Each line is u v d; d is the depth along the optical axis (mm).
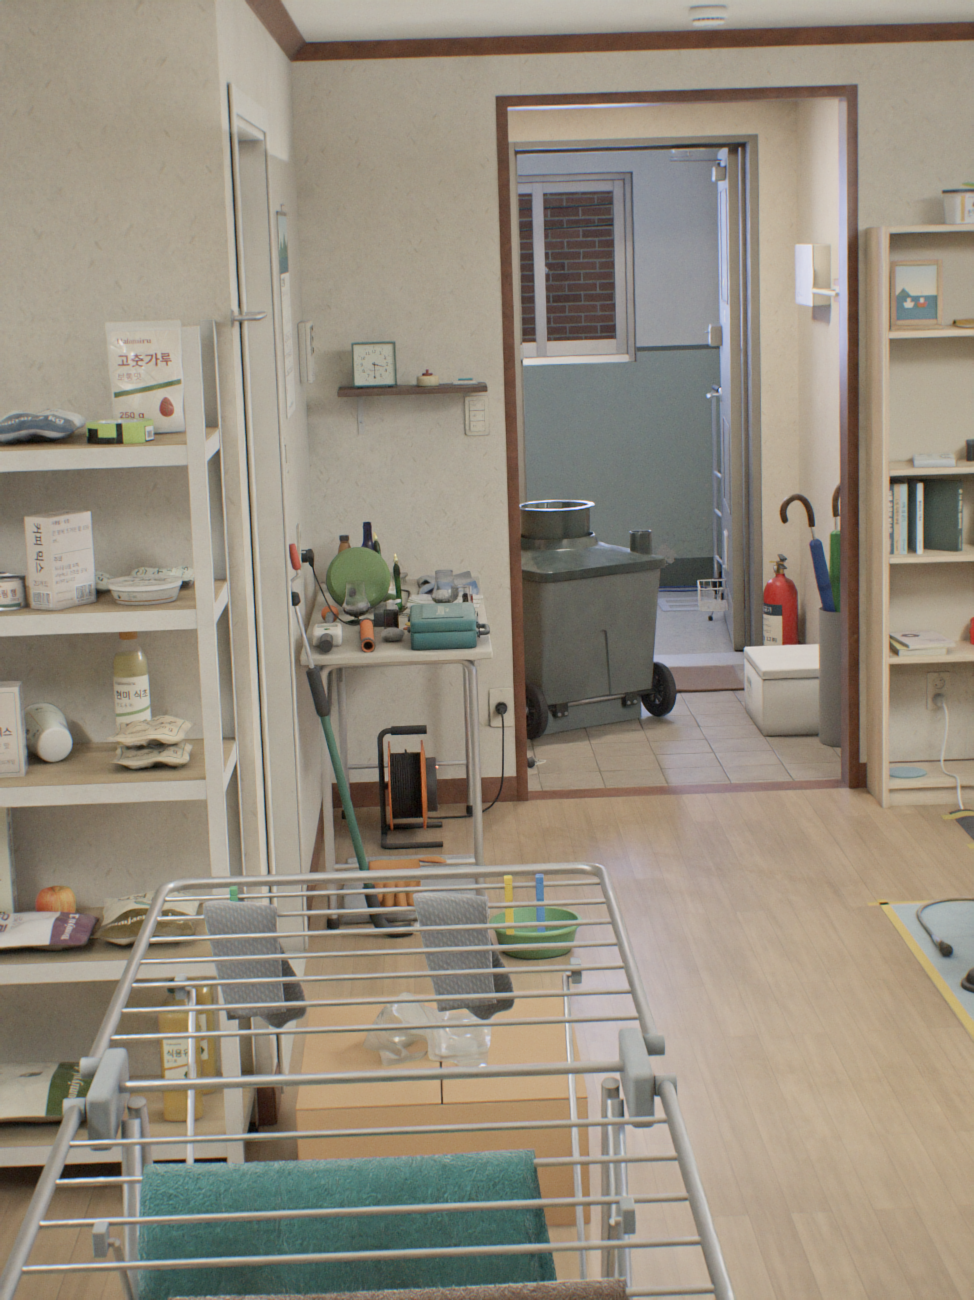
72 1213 4130
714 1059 4786
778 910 5805
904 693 6980
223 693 4341
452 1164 2004
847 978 5268
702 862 6264
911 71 6640
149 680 4344
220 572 4298
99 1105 2160
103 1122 2164
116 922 4161
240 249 4359
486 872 2938
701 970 5359
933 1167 4206
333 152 6633
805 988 5209
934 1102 4514
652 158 10682
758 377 8883
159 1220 1923
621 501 10975
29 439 4013
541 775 7322
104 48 4129
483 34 6465
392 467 6807
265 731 4533
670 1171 4227
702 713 8170
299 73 6589
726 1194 4119
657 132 8705
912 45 6627
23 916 4196
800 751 7535
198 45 4133
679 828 6625
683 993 5203
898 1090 4582
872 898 5881
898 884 5997
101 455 3916
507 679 6935
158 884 4418
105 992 4455
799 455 8934
